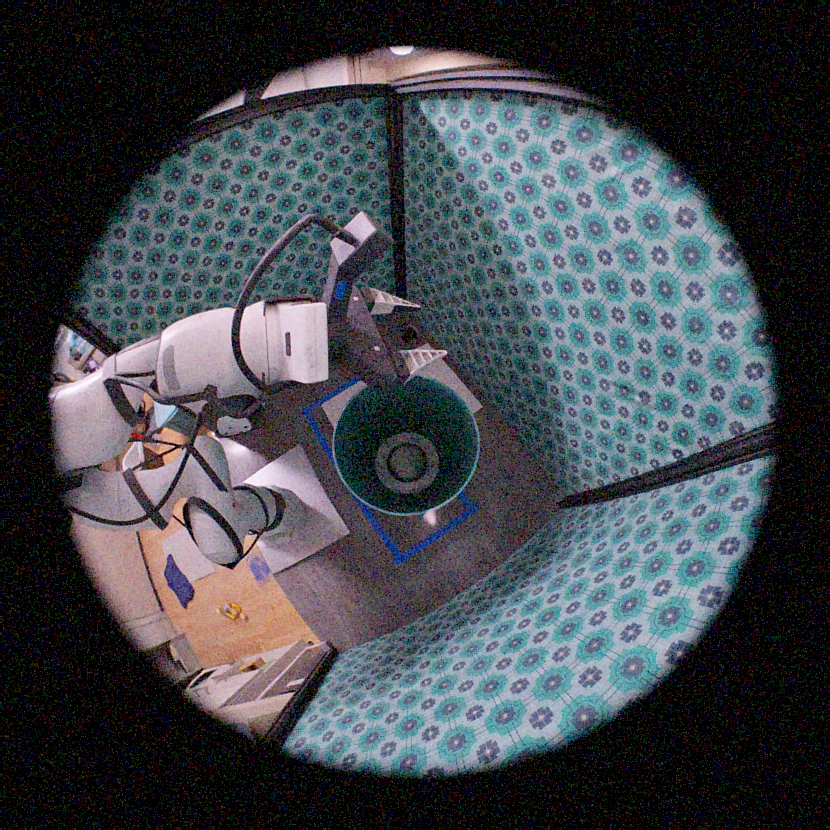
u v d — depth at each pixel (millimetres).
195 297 401
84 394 101
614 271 237
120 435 150
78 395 94
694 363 180
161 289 307
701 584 87
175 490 282
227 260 396
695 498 179
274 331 195
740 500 100
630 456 373
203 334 156
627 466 390
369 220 154
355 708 202
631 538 263
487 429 778
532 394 596
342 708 207
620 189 142
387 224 597
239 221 338
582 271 289
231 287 463
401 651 390
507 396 704
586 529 429
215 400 179
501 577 529
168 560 1052
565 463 601
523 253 369
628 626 126
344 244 167
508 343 573
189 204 220
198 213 251
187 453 206
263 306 187
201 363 159
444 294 680
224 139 162
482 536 655
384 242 163
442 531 663
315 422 785
